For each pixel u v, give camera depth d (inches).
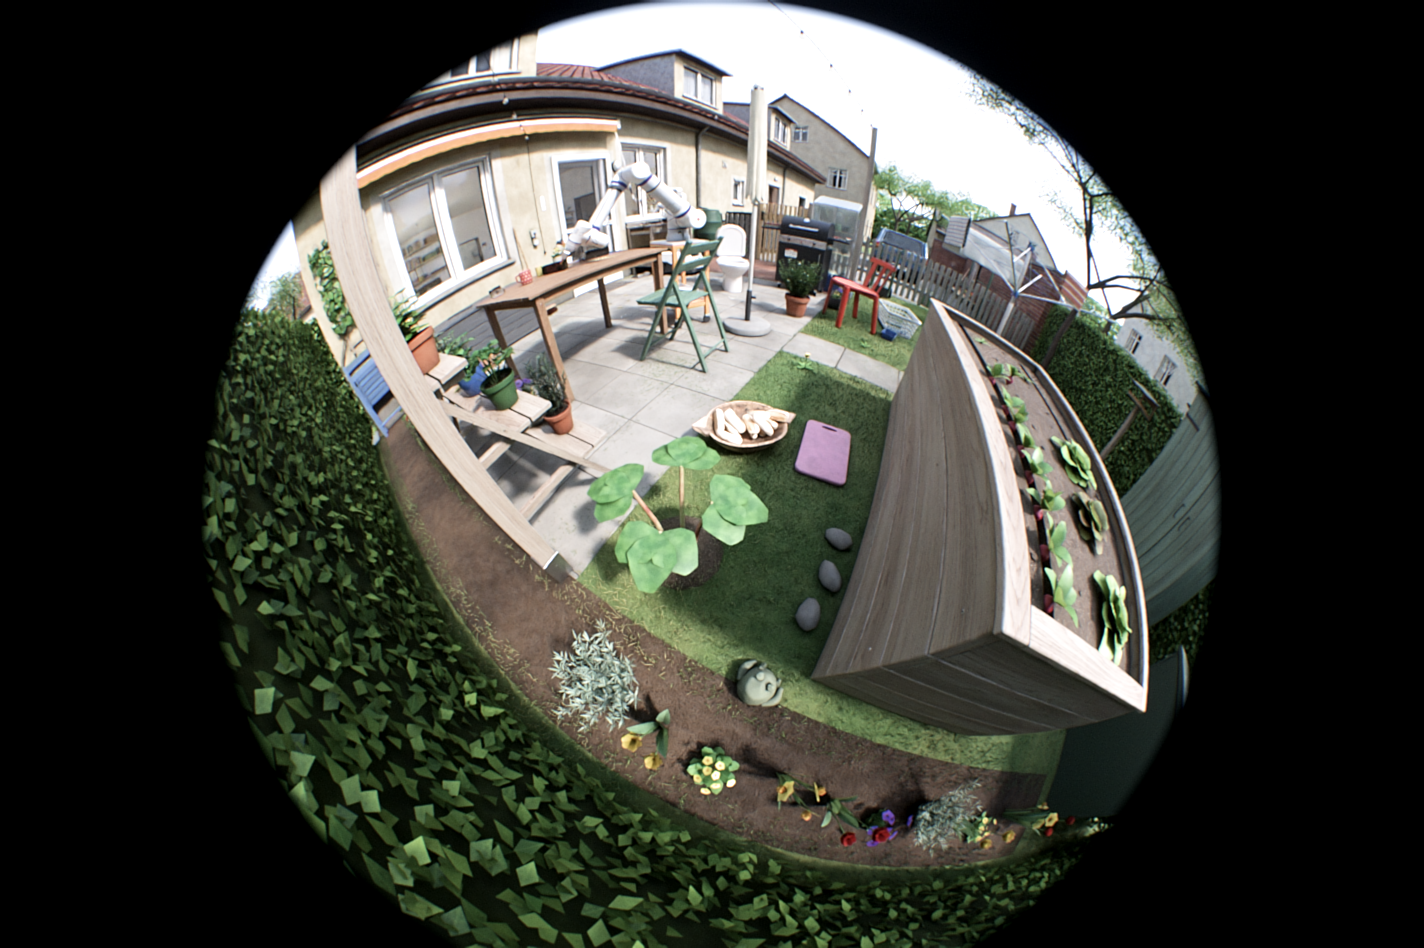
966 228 41.66
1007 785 16.24
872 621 24.35
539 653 34.29
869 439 58.32
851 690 28.44
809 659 34.93
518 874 4.51
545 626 36.69
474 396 32.36
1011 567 9.03
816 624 36.26
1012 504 11.06
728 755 28.17
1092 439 51.43
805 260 104.78
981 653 10.06
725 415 54.02
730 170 141.53
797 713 30.89
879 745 27.10
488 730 19.23
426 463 56.05
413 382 12.70
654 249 61.78
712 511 31.28
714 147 111.13
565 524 46.20
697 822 22.63
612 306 107.92
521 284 49.40
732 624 37.89
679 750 28.40
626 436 57.68
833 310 108.43
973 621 10.40
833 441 55.74
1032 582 10.70
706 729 30.10
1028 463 16.60
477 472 21.77
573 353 81.44
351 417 43.82
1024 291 95.47
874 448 56.80
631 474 34.11
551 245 93.27
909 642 15.89
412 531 44.38
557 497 49.30
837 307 107.01
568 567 40.53
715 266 156.72
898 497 33.61
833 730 29.19
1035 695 9.23
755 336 84.45
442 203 35.47
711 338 83.36
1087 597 9.16
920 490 26.41
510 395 28.48
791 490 50.24
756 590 40.55
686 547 29.06
